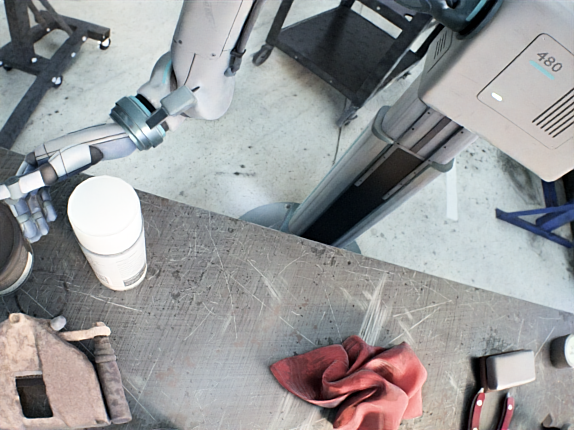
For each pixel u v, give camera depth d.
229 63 0.341
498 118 0.466
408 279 0.593
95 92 1.560
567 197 2.225
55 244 0.464
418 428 0.493
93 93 1.555
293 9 2.202
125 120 0.349
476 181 1.991
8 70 1.457
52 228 0.471
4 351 0.318
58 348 0.339
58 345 0.341
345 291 0.555
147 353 0.444
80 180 0.510
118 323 0.449
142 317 0.462
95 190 0.308
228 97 0.414
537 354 0.607
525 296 1.768
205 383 0.449
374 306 0.558
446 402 0.522
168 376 0.440
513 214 1.860
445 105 0.486
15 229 0.376
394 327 0.552
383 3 1.309
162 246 0.508
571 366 0.572
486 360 0.554
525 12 0.325
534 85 0.397
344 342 0.514
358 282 0.567
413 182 0.924
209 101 0.378
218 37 0.300
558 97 0.394
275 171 1.643
